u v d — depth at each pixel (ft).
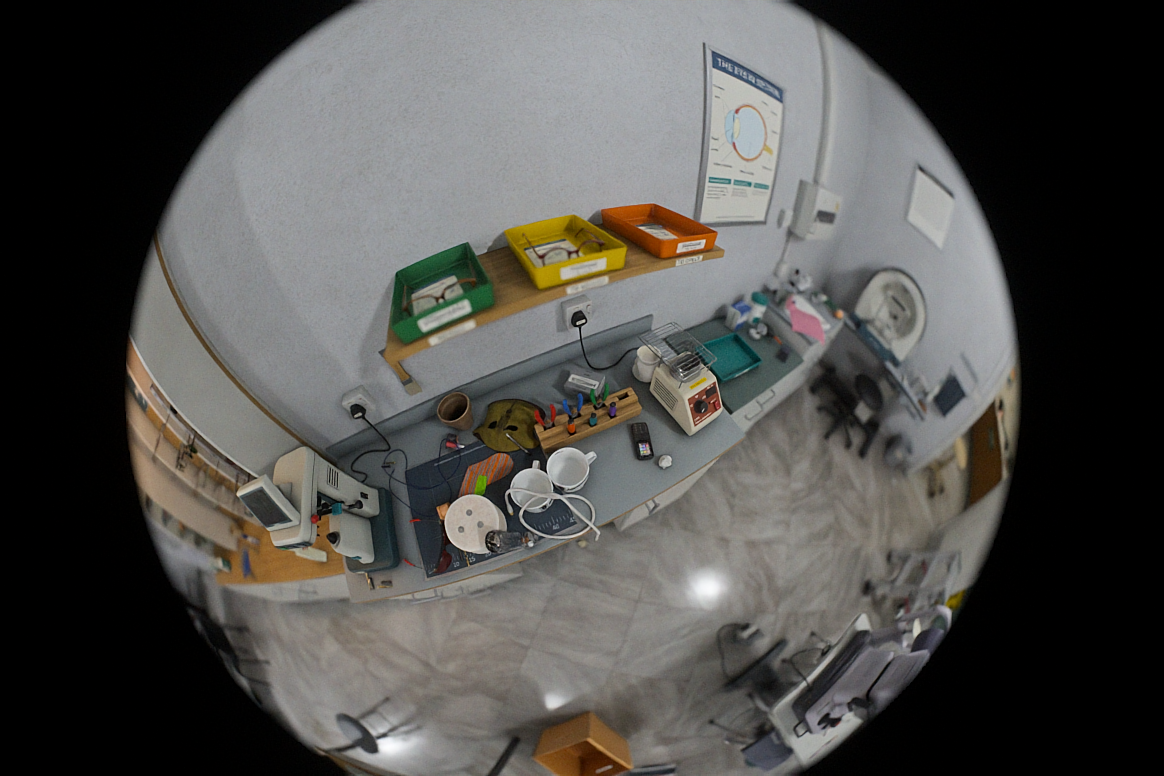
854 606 2.402
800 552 3.727
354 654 2.644
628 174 1.909
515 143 1.408
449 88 0.881
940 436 2.443
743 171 2.144
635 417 2.801
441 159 1.285
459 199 1.575
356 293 1.664
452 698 2.474
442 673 2.842
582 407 2.694
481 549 1.855
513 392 3.103
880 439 4.710
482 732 1.967
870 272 3.917
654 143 1.715
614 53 0.933
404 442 2.778
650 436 2.657
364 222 1.329
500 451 2.643
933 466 3.122
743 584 3.654
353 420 2.486
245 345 1.201
